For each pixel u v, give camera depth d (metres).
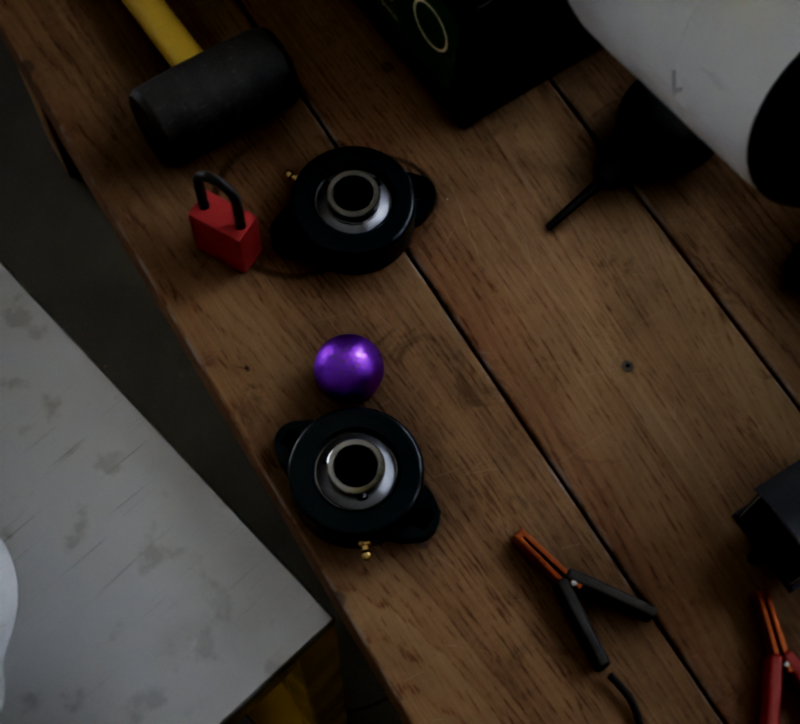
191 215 0.804
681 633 0.760
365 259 0.822
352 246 0.816
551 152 0.880
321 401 0.808
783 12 0.423
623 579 0.771
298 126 0.882
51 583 0.822
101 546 0.832
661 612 0.764
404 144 0.880
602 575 0.771
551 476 0.794
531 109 0.892
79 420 0.863
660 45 0.468
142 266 0.841
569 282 0.844
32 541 0.832
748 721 0.742
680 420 0.810
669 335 0.831
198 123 0.828
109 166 0.867
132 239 0.847
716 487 0.794
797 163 0.437
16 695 0.796
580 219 0.861
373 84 0.897
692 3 0.450
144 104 0.821
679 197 0.869
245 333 0.824
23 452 0.854
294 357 0.819
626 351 0.826
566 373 0.820
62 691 0.798
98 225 1.861
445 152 0.878
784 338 0.832
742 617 0.764
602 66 0.906
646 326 0.833
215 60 0.833
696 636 0.760
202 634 0.813
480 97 0.857
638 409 0.812
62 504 0.842
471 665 0.750
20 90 1.942
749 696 0.747
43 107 0.915
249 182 0.865
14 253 1.841
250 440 0.798
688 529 0.784
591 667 0.751
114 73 0.895
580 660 0.752
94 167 0.867
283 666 0.807
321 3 0.921
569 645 0.756
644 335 0.831
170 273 0.839
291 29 0.912
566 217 0.862
